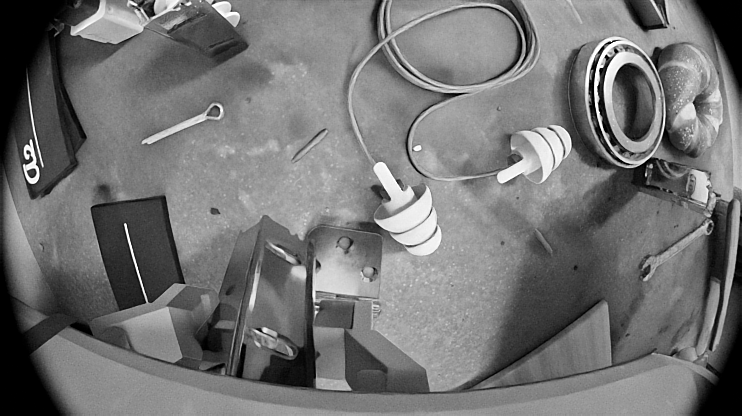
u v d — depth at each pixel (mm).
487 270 207
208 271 183
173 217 172
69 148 139
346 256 188
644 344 269
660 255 230
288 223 183
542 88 182
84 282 172
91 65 138
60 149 134
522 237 205
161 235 166
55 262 164
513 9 167
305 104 168
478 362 228
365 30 162
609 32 177
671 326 275
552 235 209
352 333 78
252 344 83
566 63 180
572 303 228
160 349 76
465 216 196
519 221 202
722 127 218
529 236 206
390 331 209
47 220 156
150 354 73
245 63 158
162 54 148
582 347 233
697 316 290
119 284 169
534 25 161
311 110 170
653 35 181
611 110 165
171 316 80
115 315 67
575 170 199
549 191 200
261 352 82
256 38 155
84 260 168
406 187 169
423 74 172
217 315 93
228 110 163
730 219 213
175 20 89
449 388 231
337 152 177
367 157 173
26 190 146
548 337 233
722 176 234
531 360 226
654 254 234
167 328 79
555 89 183
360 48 164
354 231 185
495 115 183
